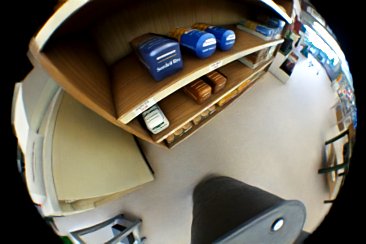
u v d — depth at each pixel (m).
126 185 0.392
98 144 0.390
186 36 0.266
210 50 0.282
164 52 0.209
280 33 0.439
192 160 0.867
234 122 0.972
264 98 1.048
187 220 0.606
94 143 0.364
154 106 0.487
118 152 0.527
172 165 0.867
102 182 0.269
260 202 0.177
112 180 0.330
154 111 0.470
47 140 0.106
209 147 0.900
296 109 0.892
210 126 0.990
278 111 0.938
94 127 0.425
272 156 0.740
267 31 0.359
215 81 0.515
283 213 0.090
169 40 0.205
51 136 0.130
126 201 0.719
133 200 0.726
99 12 0.104
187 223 0.589
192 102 0.595
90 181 0.216
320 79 1.073
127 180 0.428
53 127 0.150
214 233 0.147
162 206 0.692
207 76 0.543
